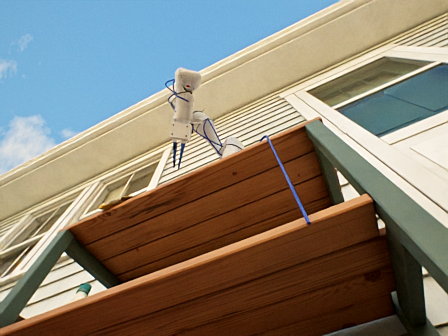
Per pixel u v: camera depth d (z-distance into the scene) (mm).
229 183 818
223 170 793
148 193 824
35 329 531
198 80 952
